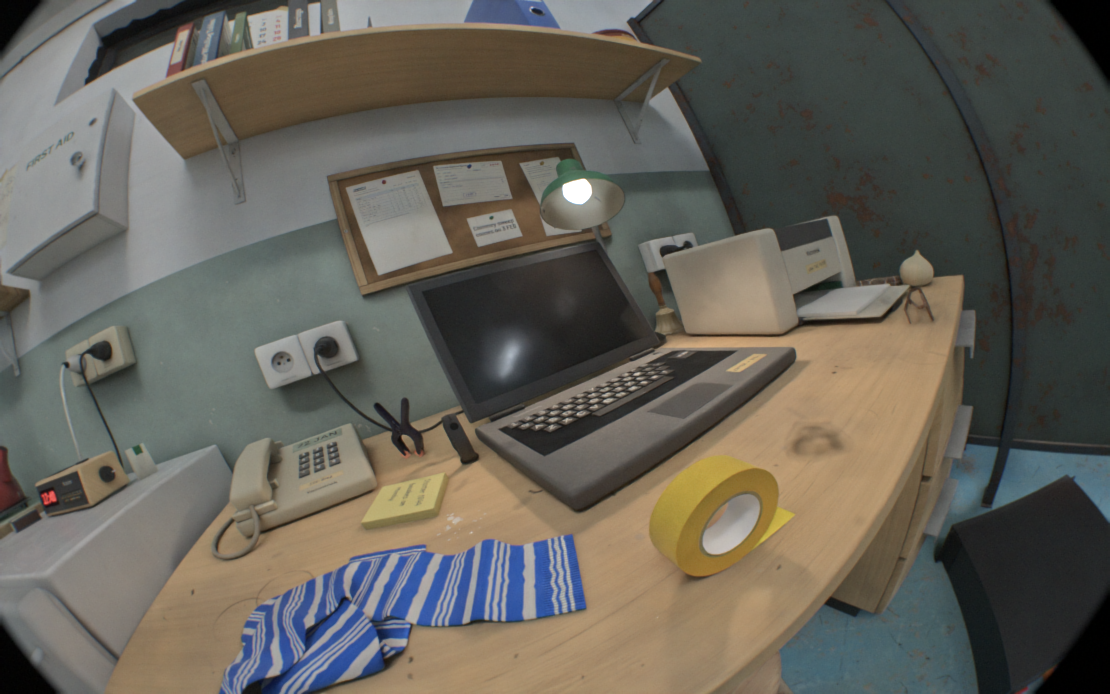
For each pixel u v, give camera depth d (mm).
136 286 418
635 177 874
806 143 702
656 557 172
